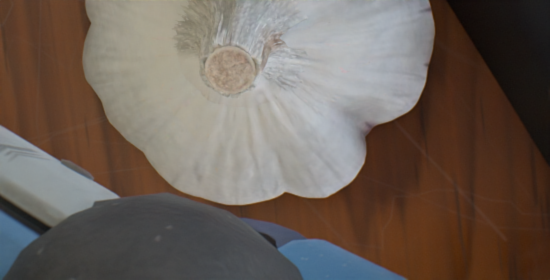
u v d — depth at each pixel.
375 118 0.191
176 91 0.180
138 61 0.183
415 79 0.190
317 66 0.178
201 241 0.059
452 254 0.220
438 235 0.220
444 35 0.219
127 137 0.194
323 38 0.177
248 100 0.177
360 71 0.180
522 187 0.218
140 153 0.225
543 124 0.209
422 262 0.221
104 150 0.226
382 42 0.182
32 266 0.058
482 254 0.219
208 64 0.165
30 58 0.226
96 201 0.063
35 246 0.060
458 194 0.219
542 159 0.218
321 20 0.179
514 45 0.203
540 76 0.200
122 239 0.058
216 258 0.058
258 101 0.177
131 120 0.189
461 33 0.218
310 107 0.179
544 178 0.218
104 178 0.226
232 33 0.165
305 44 0.175
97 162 0.226
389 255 0.221
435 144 0.219
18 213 0.061
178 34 0.178
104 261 0.057
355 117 0.188
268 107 0.178
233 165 0.185
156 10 0.180
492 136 0.218
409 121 0.220
